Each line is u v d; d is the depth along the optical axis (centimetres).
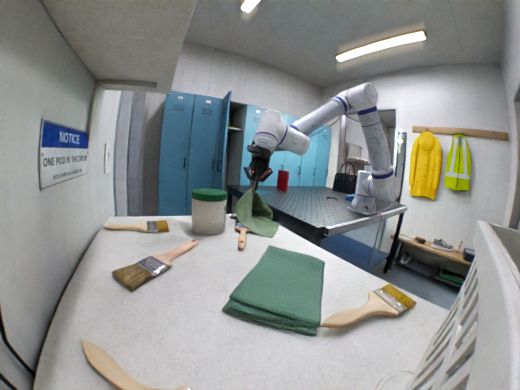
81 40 16.4
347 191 214.1
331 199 167.8
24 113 10.4
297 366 15.6
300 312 23.4
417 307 22.4
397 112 201.5
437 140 151.5
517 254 6.0
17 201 10.6
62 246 22.6
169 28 20.8
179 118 173.9
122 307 20.0
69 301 15.6
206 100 184.2
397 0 77.8
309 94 309.8
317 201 152.6
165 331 18.6
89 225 39.3
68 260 24.0
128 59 28.2
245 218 62.5
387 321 21.2
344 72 244.3
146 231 48.2
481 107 96.2
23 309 6.6
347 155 389.8
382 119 433.5
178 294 27.0
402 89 189.4
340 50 188.2
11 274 6.7
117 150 140.0
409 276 161.0
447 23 68.2
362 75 238.1
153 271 30.0
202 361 15.3
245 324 22.8
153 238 46.0
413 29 102.5
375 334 19.1
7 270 6.2
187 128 180.0
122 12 14.2
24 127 11.1
